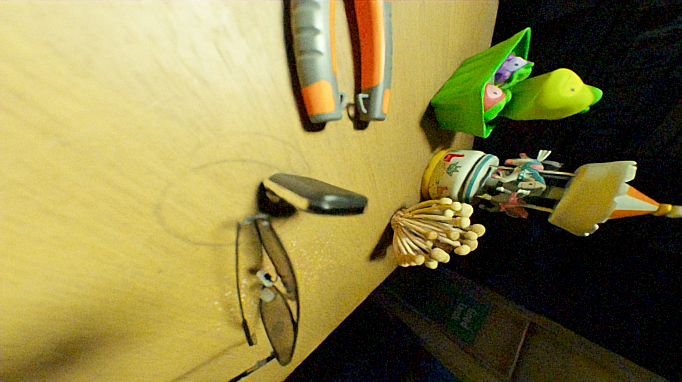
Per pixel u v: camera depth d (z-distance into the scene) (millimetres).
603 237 1844
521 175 185
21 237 63
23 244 64
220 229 104
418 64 159
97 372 91
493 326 437
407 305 506
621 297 3447
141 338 99
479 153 224
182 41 70
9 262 63
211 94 81
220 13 74
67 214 68
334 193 67
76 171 65
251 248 121
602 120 1283
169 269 95
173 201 86
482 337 423
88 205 70
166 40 68
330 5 80
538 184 175
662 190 2210
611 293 3532
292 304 169
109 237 77
